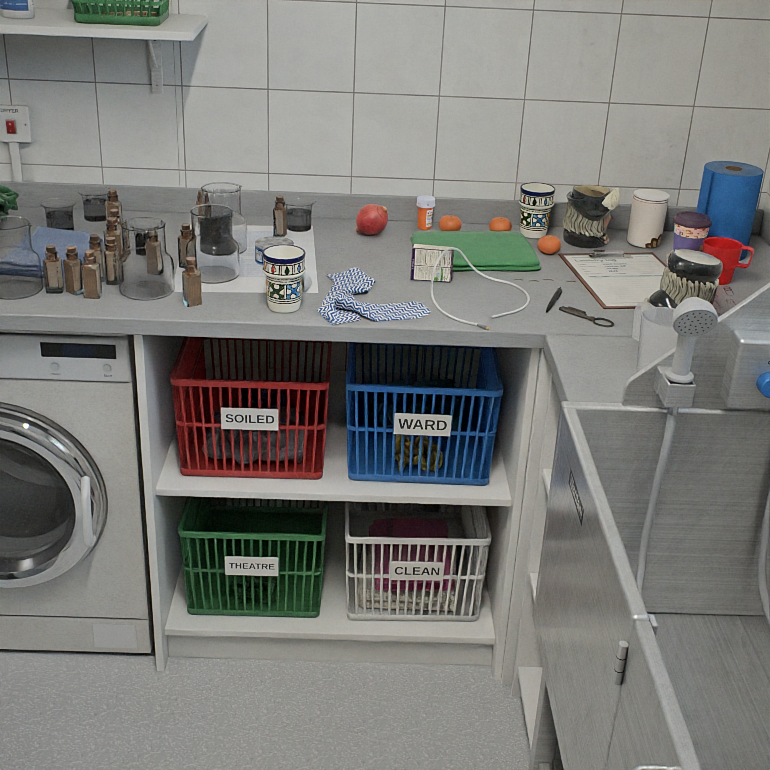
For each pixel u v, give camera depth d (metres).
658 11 2.457
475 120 2.567
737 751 1.683
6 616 2.486
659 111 2.560
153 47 2.474
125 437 2.270
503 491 2.362
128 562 2.416
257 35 2.476
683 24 2.470
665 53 2.499
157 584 2.395
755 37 2.484
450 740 2.354
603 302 2.230
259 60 2.501
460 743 2.348
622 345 2.052
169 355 2.434
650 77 2.524
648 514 1.837
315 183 2.634
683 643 1.906
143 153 2.598
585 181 2.636
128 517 2.361
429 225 2.601
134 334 2.086
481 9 2.453
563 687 1.695
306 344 2.702
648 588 1.949
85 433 2.265
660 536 1.898
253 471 2.357
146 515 2.312
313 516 2.915
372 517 2.923
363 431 2.565
